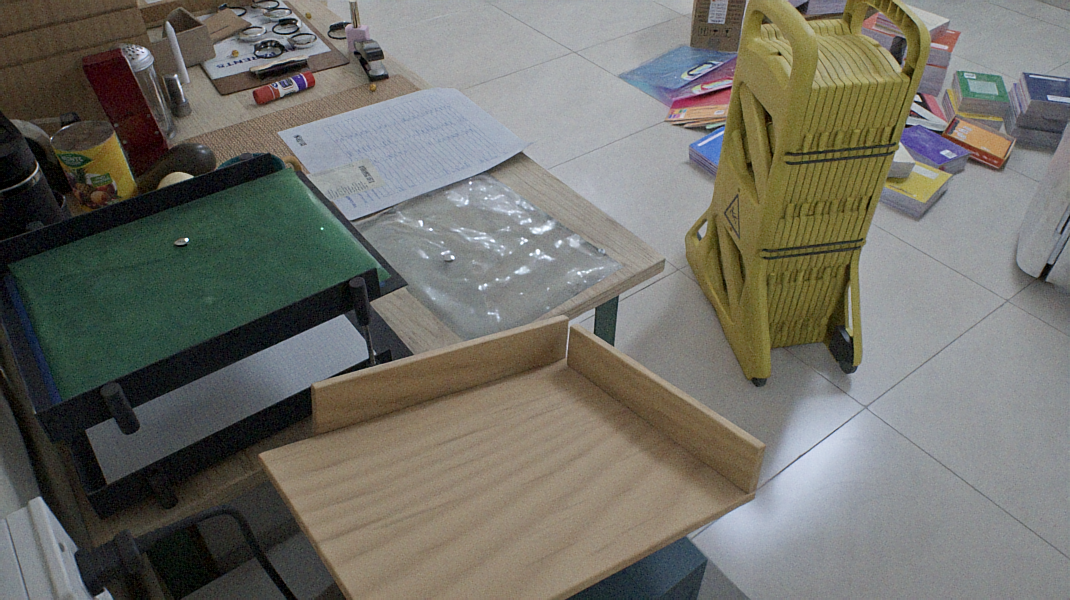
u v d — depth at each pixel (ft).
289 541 2.669
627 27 10.921
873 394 6.030
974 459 5.593
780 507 5.285
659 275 7.034
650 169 8.298
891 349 6.386
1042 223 6.658
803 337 6.335
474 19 11.063
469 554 1.824
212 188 2.935
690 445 2.231
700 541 5.091
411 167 3.861
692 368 6.208
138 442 2.570
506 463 2.141
